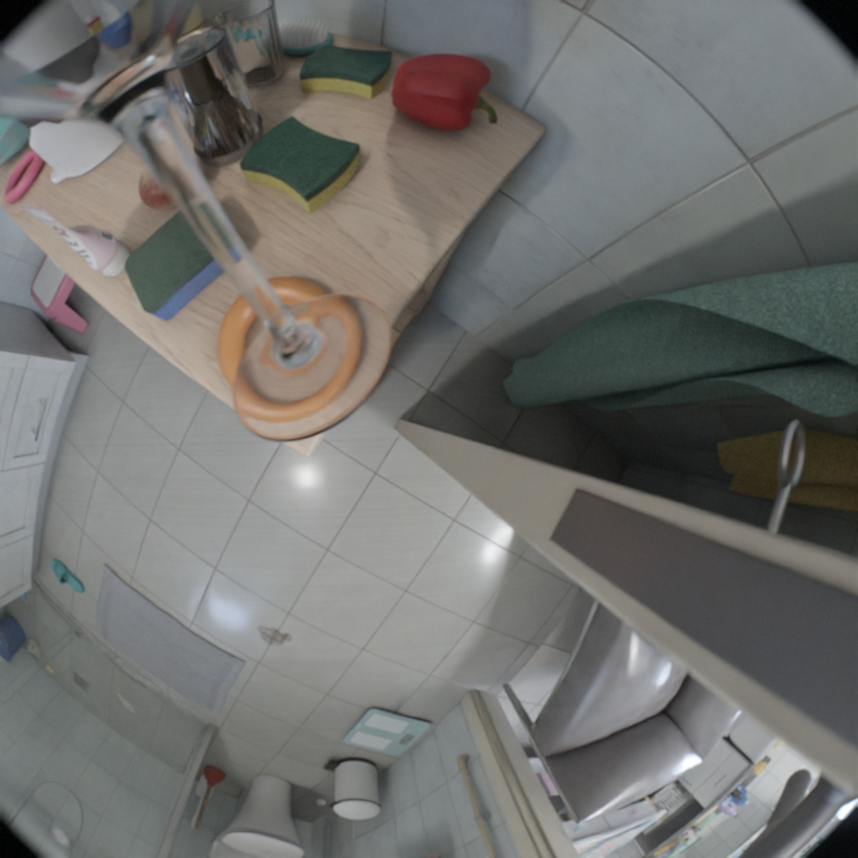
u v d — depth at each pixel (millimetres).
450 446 312
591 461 1130
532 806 542
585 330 607
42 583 788
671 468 919
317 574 1004
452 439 319
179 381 897
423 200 246
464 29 174
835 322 125
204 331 226
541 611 1143
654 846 623
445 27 178
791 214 139
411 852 586
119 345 845
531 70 197
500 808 580
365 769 1012
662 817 766
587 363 617
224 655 954
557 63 175
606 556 85
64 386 696
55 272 591
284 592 990
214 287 224
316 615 1011
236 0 141
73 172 165
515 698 1055
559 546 107
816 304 142
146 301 187
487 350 1044
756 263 222
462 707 1085
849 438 220
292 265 234
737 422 480
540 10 121
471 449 253
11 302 521
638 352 476
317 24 181
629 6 75
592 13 101
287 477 973
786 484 69
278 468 967
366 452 1006
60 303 634
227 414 932
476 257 619
